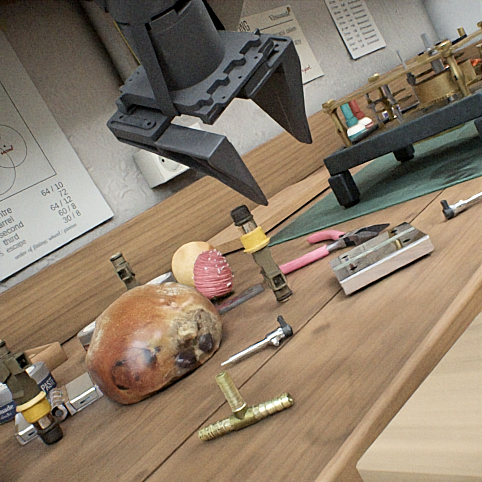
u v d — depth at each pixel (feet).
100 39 3.286
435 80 2.164
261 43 1.583
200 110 1.507
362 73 4.873
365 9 5.083
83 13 3.291
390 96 2.392
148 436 1.299
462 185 1.942
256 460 0.990
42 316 2.717
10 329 2.616
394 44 5.277
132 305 1.550
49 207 2.927
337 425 0.968
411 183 2.294
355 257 1.602
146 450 1.237
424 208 1.919
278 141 3.945
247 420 1.104
